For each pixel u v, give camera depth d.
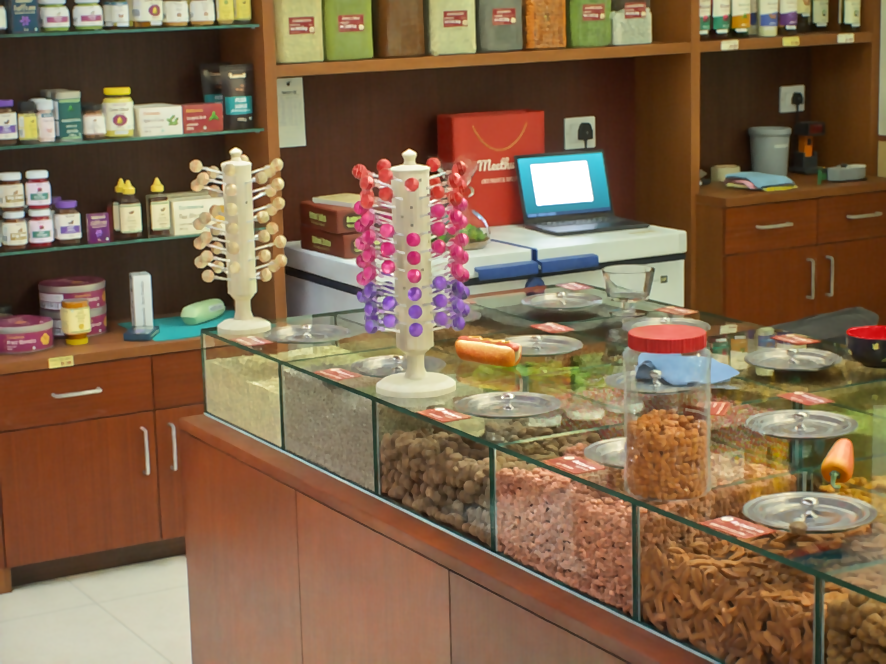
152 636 4.952
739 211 6.305
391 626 3.459
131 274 5.566
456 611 3.237
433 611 3.310
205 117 5.537
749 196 6.312
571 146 6.499
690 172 6.383
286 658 3.893
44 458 5.296
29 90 5.550
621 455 3.115
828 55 6.885
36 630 5.021
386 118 6.140
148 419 5.431
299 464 3.840
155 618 5.087
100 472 5.384
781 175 6.789
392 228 3.451
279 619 3.901
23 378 5.230
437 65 5.842
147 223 5.793
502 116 6.135
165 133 5.479
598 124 6.549
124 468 5.418
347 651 3.635
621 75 6.564
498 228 6.150
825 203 6.482
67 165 5.641
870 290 6.643
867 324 5.334
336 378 3.703
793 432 3.233
